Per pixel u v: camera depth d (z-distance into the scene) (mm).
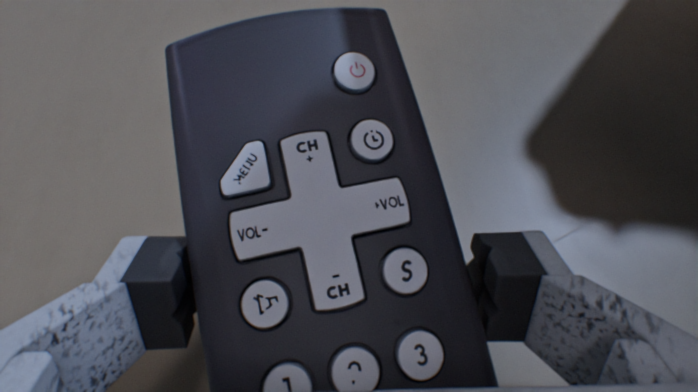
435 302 91
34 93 212
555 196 181
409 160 97
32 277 172
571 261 168
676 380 65
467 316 92
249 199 93
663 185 181
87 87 213
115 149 197
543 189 182
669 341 72
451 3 231
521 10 227
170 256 92
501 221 176
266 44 100
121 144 198
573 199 180
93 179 190
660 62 210
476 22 224
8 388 64
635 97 201
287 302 87
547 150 190
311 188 92
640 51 213
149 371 155
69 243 178
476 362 90
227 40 100
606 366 73
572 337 85
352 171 95
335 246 90
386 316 89
